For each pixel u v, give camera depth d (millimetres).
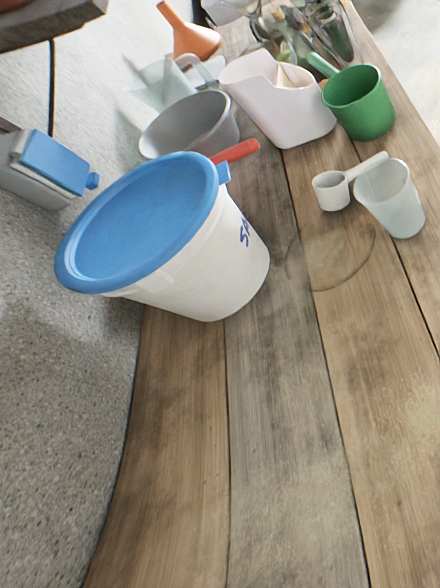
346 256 762
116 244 648
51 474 594
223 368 700
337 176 835
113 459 657
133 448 664
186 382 704
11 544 555
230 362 702
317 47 1236
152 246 623
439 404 573
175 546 571
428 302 663
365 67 919
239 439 622
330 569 505
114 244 650
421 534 498
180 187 688
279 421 621
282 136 957
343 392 619
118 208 701
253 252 752
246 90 863
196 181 686
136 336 789
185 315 734
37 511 575
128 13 1422
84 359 682
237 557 541
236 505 573
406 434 563
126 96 1154
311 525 534
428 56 2589
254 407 644
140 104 1199
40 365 629
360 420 590
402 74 2557
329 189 783
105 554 595
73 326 691
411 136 902
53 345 654
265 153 1008
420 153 863
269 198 911
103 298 764
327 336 679
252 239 757
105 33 1224
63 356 658
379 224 784
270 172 962
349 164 905
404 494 525
